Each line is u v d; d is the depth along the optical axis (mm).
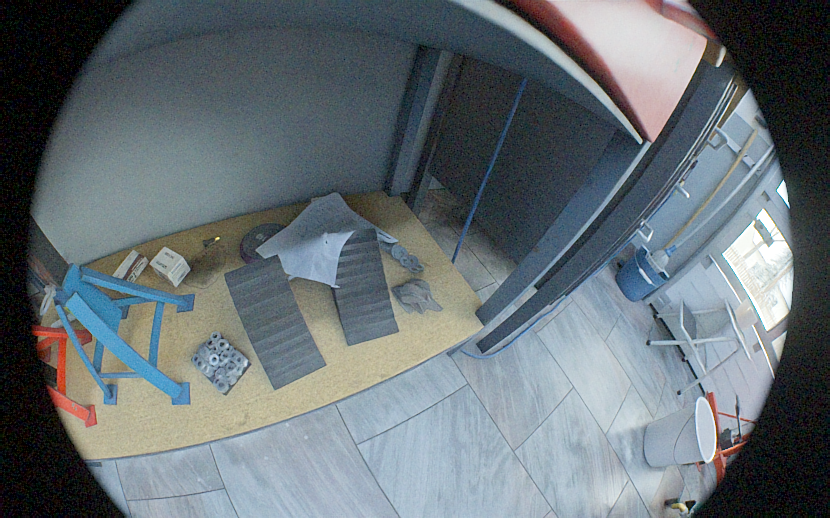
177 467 271
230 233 494
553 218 419
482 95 461
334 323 430
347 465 420
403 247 575
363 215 640
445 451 485
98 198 253
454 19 55
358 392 379
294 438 429
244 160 456
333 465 412
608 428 568
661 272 985
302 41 323
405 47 425
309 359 365
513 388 633
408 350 431
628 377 731
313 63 372
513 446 514
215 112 337
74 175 177
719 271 664
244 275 335
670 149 195
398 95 526
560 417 586
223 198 490
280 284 368
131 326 280
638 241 1156
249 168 478
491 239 1068
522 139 423
